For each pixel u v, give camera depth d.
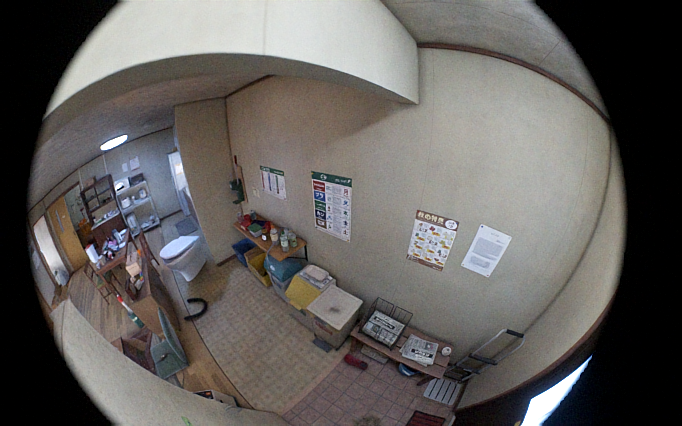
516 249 0.637
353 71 0.335
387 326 1.291
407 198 1.008
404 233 1.107
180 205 4.159
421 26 0.398
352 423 0.855
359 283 1.576
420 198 0.955
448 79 0.588
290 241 1.741
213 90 1.377
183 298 1.952
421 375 1.187
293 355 1.500
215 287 2.217
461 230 0.850
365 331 1.309
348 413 0.954
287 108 1.309
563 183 0.345
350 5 0.236
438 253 0.991
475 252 0.823
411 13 0.323
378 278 1.402
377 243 1.279
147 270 1.430
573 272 0.320
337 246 1.569
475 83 0.510
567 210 0.350
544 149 0.388
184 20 0.079
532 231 0.547
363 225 1.300
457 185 0.788
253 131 1.723
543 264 0.510
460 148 0.707
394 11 0.338
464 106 0.604
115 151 2.274
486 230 0.745
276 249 1.735
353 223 1.353
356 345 1.483
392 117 0.868
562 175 0.340
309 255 1.913
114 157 2.300
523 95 0.362
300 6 0.173
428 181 0.888
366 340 1.284
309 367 1.389
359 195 1.222
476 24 0.227
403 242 1.135
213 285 2.244
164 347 1.155
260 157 1.810
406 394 1.043
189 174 1.886
